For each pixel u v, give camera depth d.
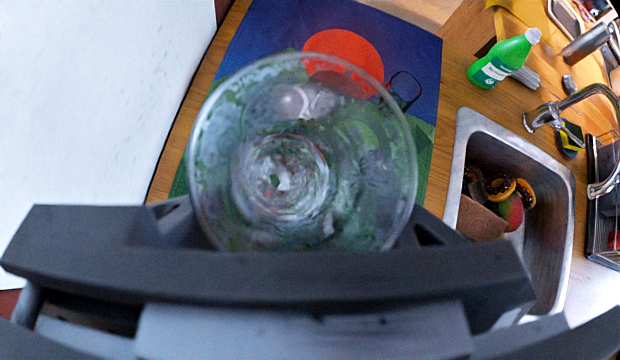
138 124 0.387
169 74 0.432
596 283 0.603
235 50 0.553
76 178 0.269
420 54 0.614
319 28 0.589
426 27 1.754
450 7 1.842
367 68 0.586
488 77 0.578
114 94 0.298
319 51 0.578
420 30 0.627
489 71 0.562
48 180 0.218
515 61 0.496
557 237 0.639
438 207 0.556
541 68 0.695
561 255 0.605
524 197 0.701
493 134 0.610
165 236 0.053
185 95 0.536
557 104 0.522
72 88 0.218
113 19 0.237
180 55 0.444
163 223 0.059
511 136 0.615
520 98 0.649
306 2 0.598
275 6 0.586
